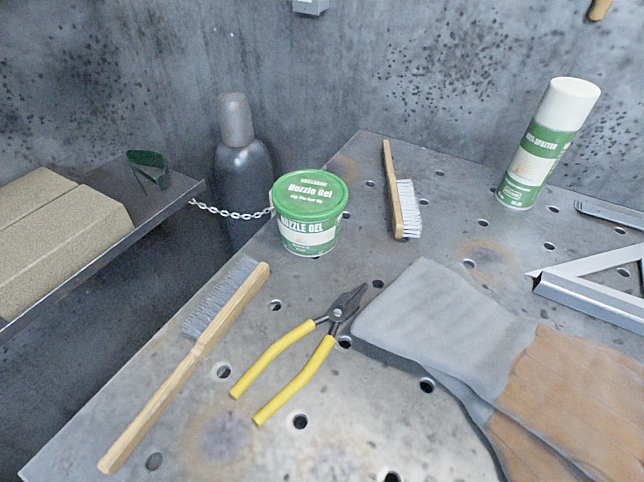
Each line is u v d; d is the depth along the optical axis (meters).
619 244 0.522
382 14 0.687
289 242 0.484
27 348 0.762
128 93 0.748
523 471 0.291
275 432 0.335
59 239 0.508
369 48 0.744
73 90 0.649
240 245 1.156
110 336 0.971
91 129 0.707
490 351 0.342
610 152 0.633
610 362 0.327
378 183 0.622
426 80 0.725
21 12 0.536
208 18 0.854
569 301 0.434
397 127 0.829
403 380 0.373
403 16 0.670
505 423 0.314
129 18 0.687
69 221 0.536
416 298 0.390
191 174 1.012
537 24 0.573
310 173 0.492
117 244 0.576
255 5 0.815
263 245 0.511
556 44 0.576
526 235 0.533
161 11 0.741
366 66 0.773
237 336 0.407
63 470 0.309
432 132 0.791
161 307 1.119
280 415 0.346
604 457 0.268
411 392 0.364
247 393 0.361
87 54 0.646
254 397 0.358
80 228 0.525
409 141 0.835
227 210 1.057
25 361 0.769
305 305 0.438
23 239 0.507
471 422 0.343
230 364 0.383
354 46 0.758
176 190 0.696
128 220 0.589
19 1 0.529
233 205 1.022
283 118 0.994
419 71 0.721
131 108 0.767
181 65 0.839
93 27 0.636
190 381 0.369
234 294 0.415
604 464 0.266
